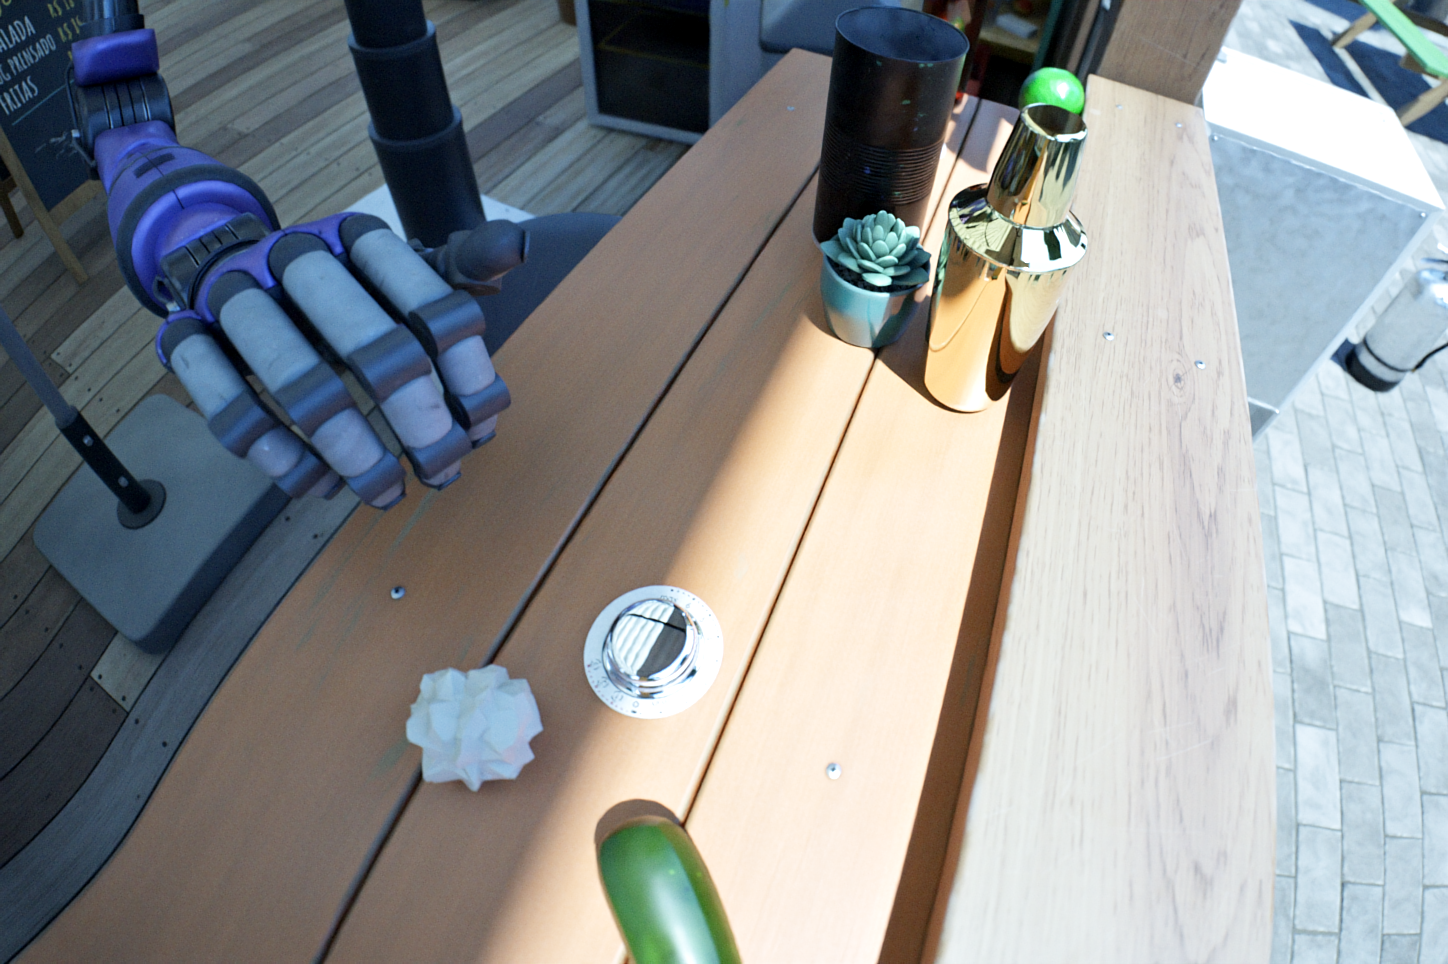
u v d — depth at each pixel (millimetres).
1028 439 486
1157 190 713
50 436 1183
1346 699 1342
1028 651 353
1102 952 255
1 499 1033
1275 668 1379
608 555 402
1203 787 312
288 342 294
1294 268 1344
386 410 309
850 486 465
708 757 337
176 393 1364
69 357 1336
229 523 1133
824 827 320
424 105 1180
